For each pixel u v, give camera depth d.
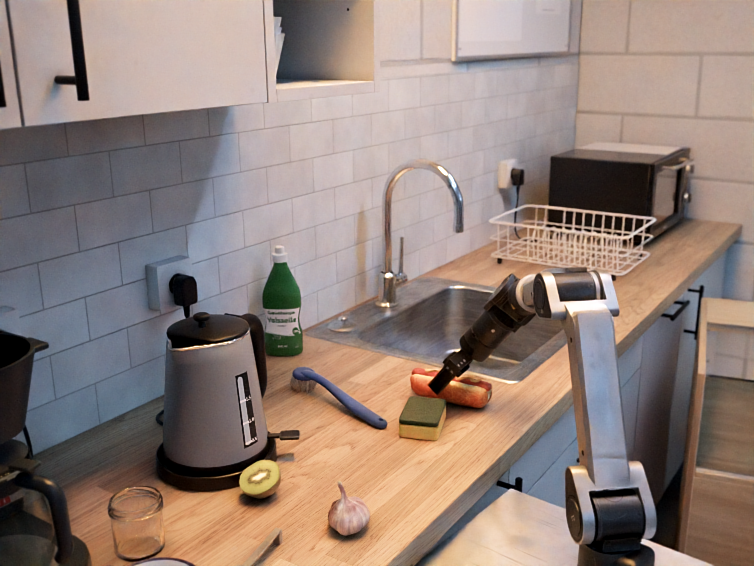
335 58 1.361
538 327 2.015
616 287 2.101
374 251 2.007
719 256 2.535
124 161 1.333
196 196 1.479
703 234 2.654
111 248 1.338
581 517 0.962
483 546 1.139
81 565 0.941
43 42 0.828
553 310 1.038
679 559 1.108
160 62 0.957
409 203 2.112
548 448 1.568
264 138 1.609
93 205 1.295
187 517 1.104
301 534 1.064
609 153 2.618
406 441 1.308
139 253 1.388
